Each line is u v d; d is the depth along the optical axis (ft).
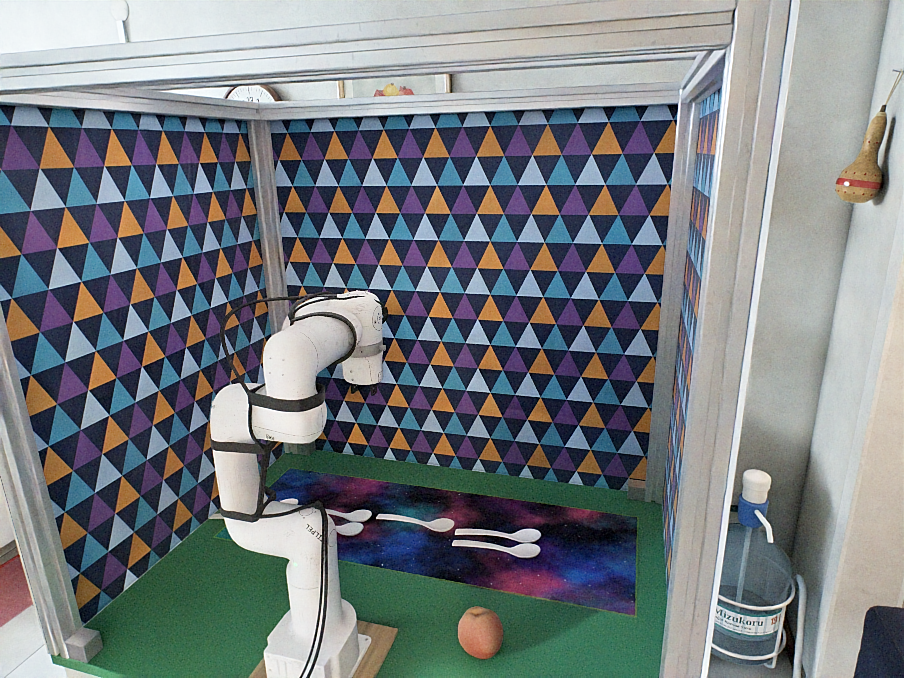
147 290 3.923
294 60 1.984
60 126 3.258
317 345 2.777
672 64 6.110
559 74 6.435
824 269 6.268
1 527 8.721
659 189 4.176
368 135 4.660
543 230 4.489
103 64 2.227
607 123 4.147
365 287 5.055
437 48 1.843
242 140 4.750
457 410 5.148
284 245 5.159
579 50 1.733
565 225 4.432
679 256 4.145
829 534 6.052
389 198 4.762
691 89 2.967
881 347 5.040
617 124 4.131
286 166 4.936
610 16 1.685
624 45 1.696
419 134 4.543
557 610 3.661
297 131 4.818
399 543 4.315
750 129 1.694
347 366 3.489
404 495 4.916
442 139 4.505
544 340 4.740
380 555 4.191
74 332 3.427
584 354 4.680
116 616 3.690
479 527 4.478
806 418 6.760
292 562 2.991
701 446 1.973
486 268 4.702
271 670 3.075
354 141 4.706
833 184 6.022
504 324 4.796
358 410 5.441
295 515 2.999
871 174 5.227
